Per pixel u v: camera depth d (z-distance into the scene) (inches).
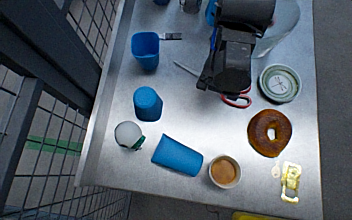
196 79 25.77
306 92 24.93
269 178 22.42
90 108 22.42
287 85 24.89
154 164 23.14
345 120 58.71
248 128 23.36
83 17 70.60
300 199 21.77
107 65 22.75
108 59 22.94
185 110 24.73
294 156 22.97
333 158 56.02
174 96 25.24
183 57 26.64
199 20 28.09
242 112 24.48
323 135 57.74
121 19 24.62
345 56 64.07
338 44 65.25
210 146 23.51
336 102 60.20
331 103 60.16
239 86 16.00
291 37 27.01
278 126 22.95
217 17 15.68
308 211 21.45
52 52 14.37
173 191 22.32
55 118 61.16
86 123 60.50
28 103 13.54
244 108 24.60
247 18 14.82
